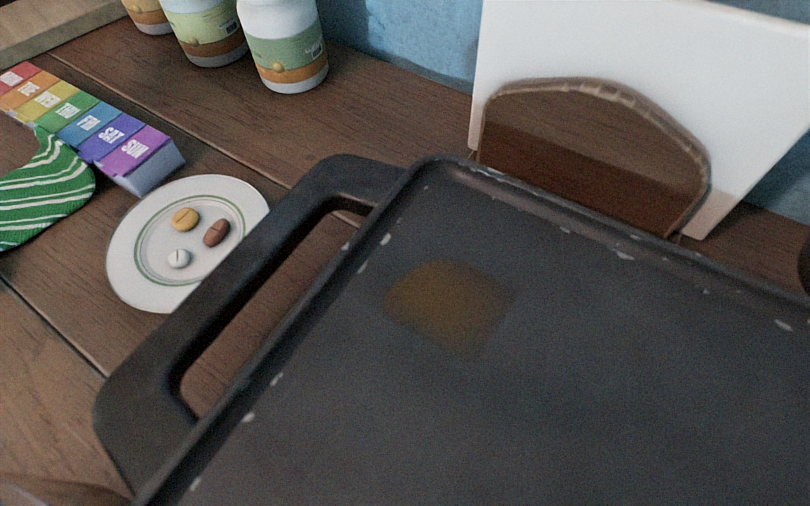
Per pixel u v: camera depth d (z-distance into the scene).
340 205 0.239
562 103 0.227
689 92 0.200
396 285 0.210
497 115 0.256
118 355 0.247
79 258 0.285
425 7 0.337
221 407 0.174
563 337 0.192
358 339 0.196
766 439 0.166
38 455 0.220
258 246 0.216
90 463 0.216
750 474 0.160
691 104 0.204
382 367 0.188
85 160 0.299
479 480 0.163
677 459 0.164
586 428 0.171
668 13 0.182
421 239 0.224
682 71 0.196
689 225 0.253
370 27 0.385
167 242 0.282
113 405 0.177
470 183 0.241
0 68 0.400
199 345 0.196
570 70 0.224
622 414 0.173
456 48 0.348
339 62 0.386
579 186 0.262
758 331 0.189
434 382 0.184
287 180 0.313
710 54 0.185
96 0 0.430
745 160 0.209
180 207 0.296
